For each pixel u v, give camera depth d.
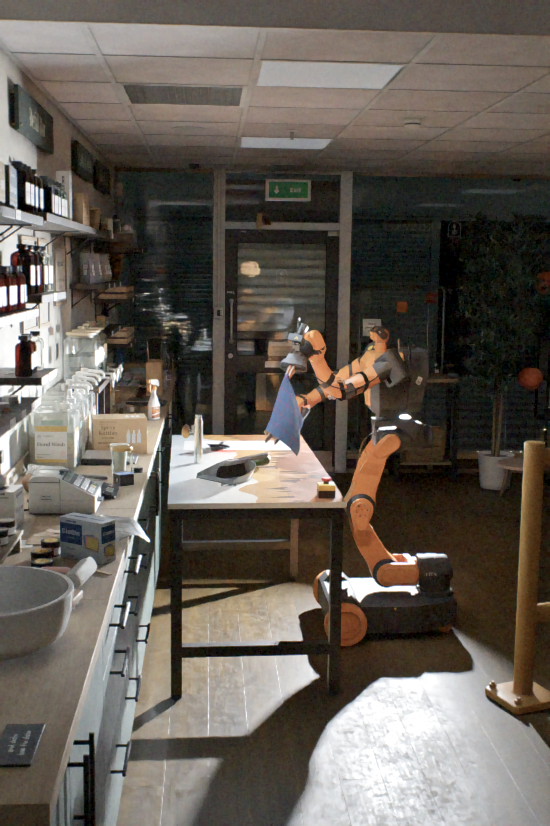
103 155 7.531
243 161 7.884
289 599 5.494
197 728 3.949
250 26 3.428
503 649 4.811
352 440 9.568
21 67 4.188
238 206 8.616
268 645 4.211
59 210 4.319
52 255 5.097
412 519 7.279
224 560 6.206
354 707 4.155
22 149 4.272
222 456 5.100
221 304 8.629
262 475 4.649
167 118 5.629
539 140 6.376
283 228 8.578
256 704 4.172
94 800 2.092
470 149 6.904
